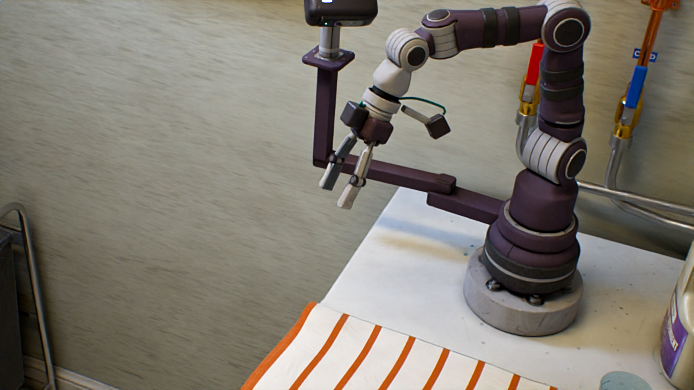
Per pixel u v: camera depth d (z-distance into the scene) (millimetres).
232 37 1538
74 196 1903
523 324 1197
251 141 1642
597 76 1328
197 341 2000
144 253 1913
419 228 1409
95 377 2223
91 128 1779
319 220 1679
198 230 1815
